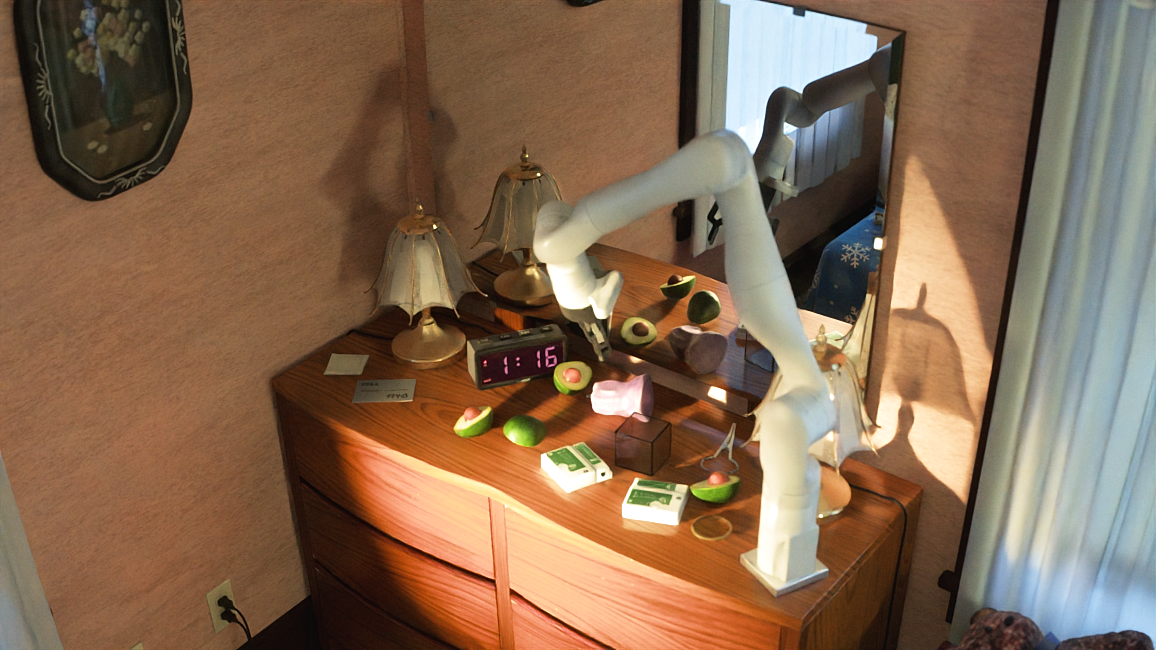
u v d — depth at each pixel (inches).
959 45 79.52
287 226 104.31
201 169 94.44
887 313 93.31
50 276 86.43
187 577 109.15
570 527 93.07
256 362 107.17
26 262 84.23
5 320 84.48
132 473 99.83
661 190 78.06
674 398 106.58
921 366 93.90
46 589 96.11
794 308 80.06
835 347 89.15
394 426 102.68
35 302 86.14
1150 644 90.37
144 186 90.53
